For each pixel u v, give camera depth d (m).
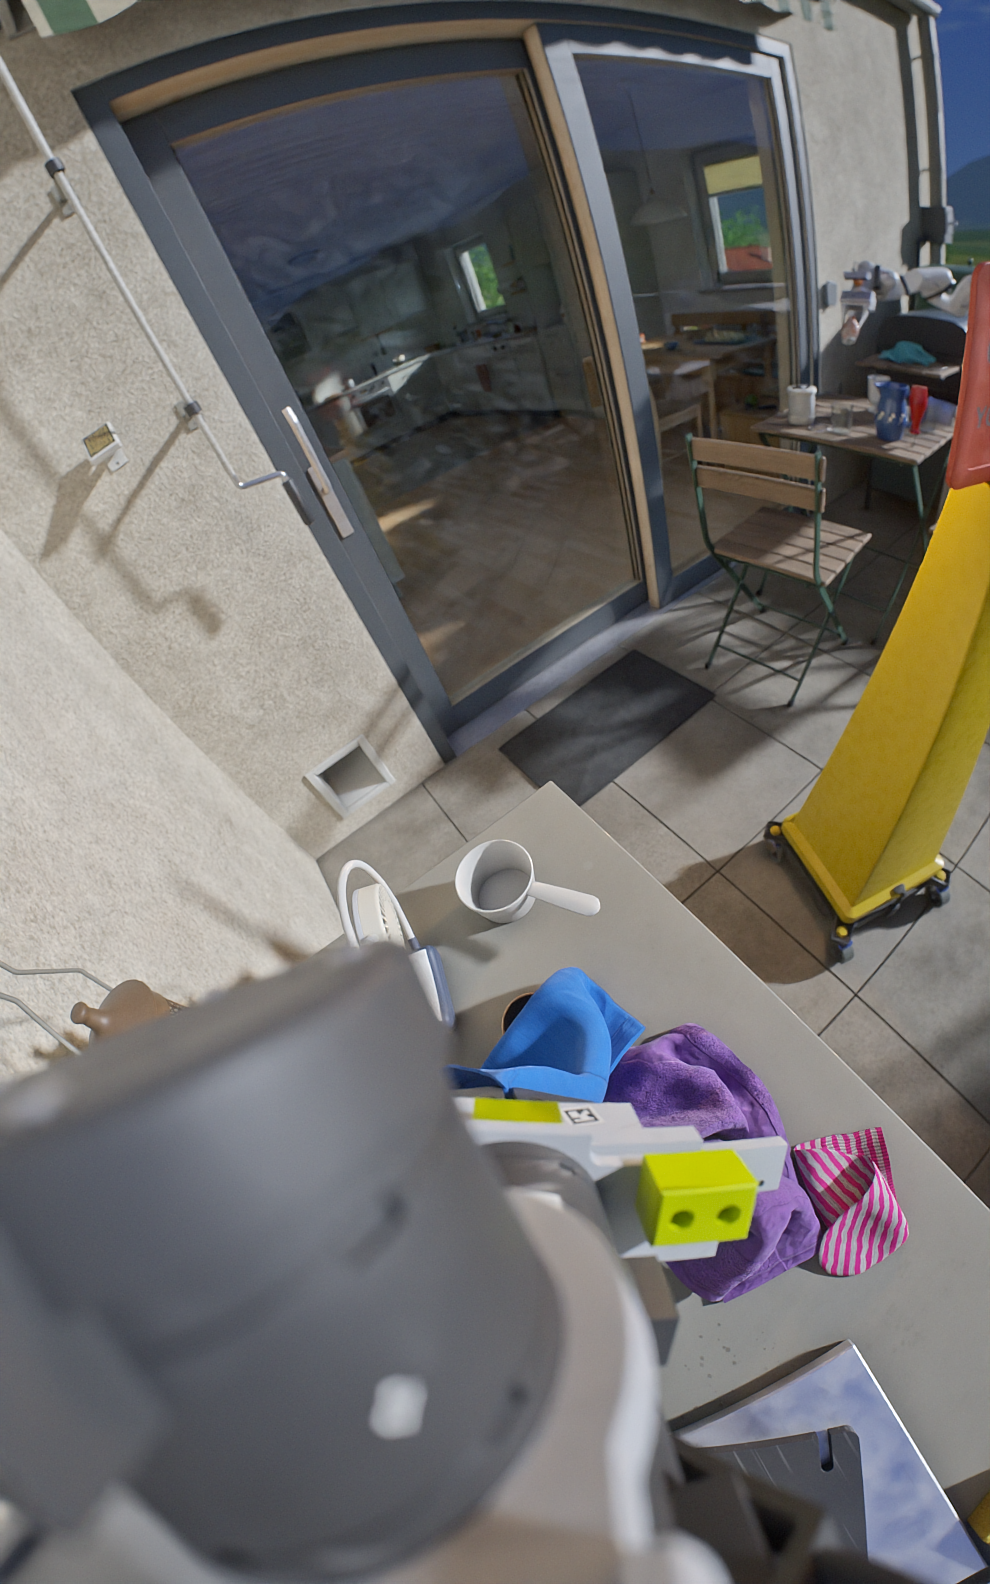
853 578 1.851
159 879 0.740
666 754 1.617
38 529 0.822
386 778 1.772
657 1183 0.115
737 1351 0.213
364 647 1.457
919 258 1.470
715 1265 0.239
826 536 1.353
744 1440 0.165
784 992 1.079
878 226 1.308
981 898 1.007
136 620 1.062
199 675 1.231
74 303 0.607
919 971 0.979
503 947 0.460
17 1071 0.302
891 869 0.929
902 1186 0.242
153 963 0.590
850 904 1.006
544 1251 0.054
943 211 1.236
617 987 0.405
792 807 1.359
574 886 0.476
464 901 0.451
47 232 0.491
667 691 1.774
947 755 0.696
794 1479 0.134
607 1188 0.129
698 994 0.380
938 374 1.235
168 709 1.230
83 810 0.639
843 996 1.021
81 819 0.622
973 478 0.411
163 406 0.831
